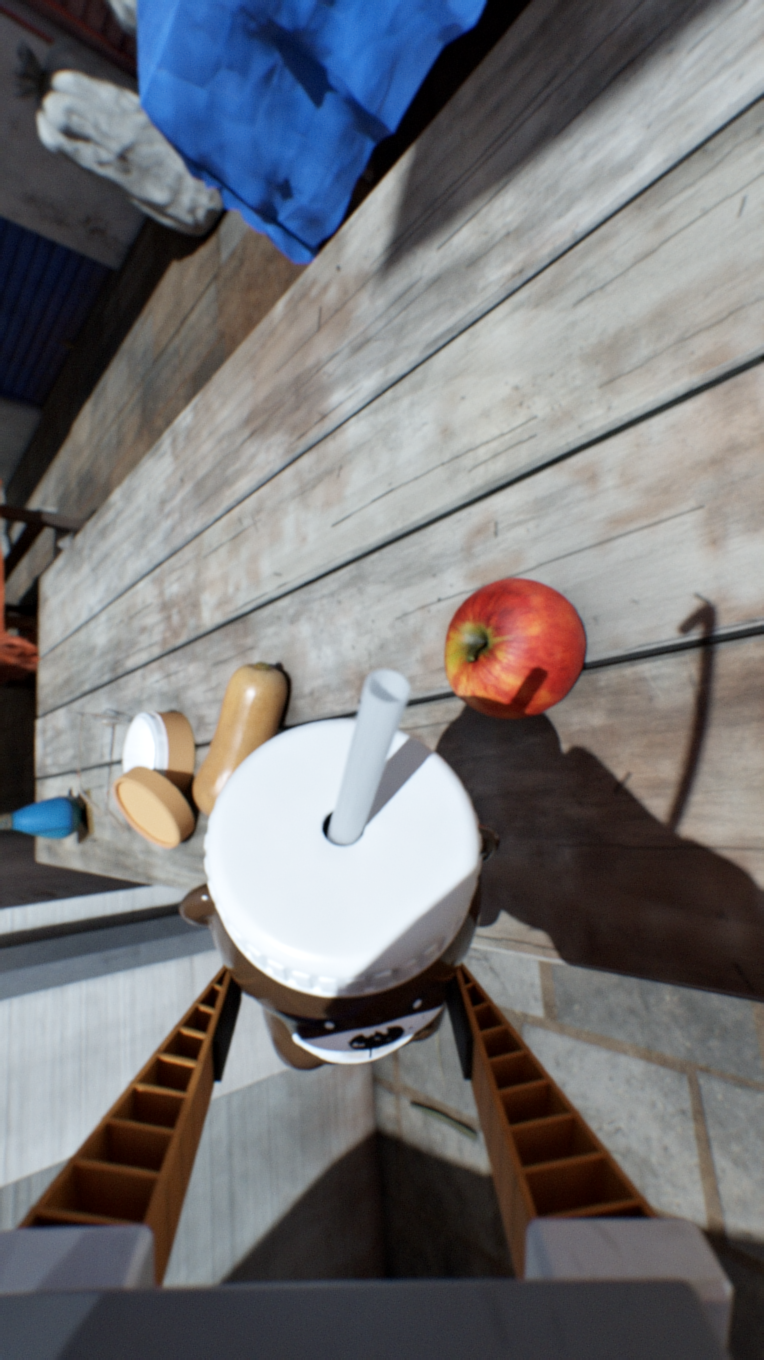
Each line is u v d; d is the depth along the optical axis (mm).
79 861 935
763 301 260
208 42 1141
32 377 4480
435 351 415
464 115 399
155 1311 84
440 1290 87
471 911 160
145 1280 102
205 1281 1243
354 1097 1523
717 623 267
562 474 330
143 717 655
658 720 285
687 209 286
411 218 433
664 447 288
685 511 280
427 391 412
